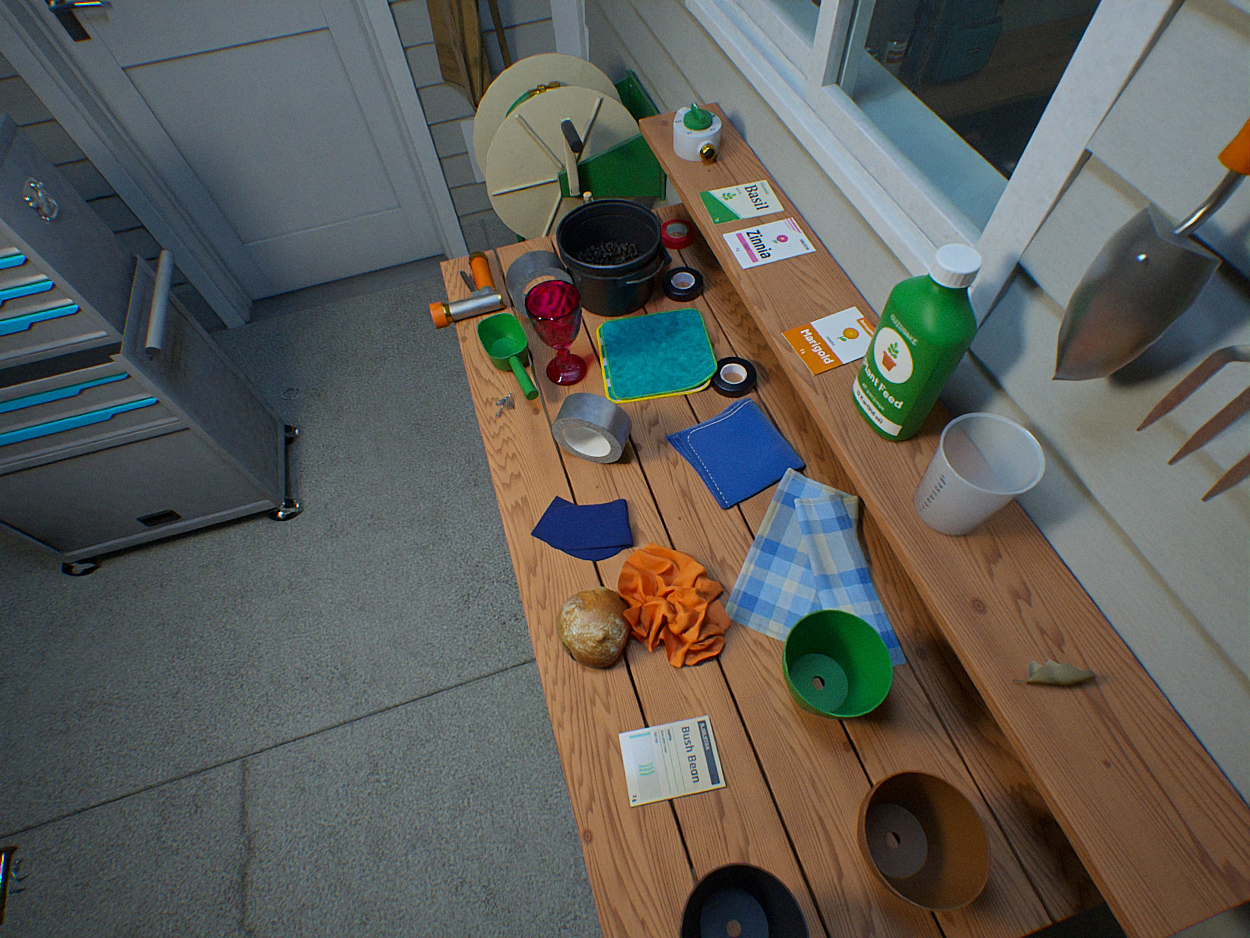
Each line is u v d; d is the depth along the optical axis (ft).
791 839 2.341
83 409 4.649
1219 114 1.377
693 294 3.789
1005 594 2.111
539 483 3.196
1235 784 1.794
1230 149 1.216
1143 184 1.555
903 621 2.737
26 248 3.803
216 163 6.750
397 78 6.238
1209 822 1.744
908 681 2.605
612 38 5.508
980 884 1.943
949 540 2.223
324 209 7.509
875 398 2.373
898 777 2.134
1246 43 1.307
